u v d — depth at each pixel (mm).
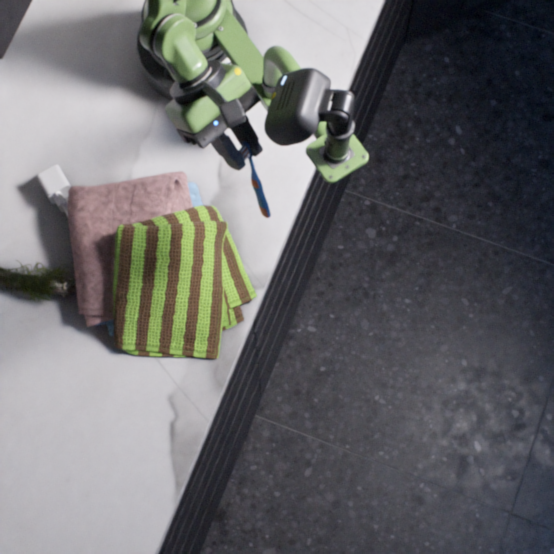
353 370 2640
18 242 1728
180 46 1289
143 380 1662
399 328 2670
